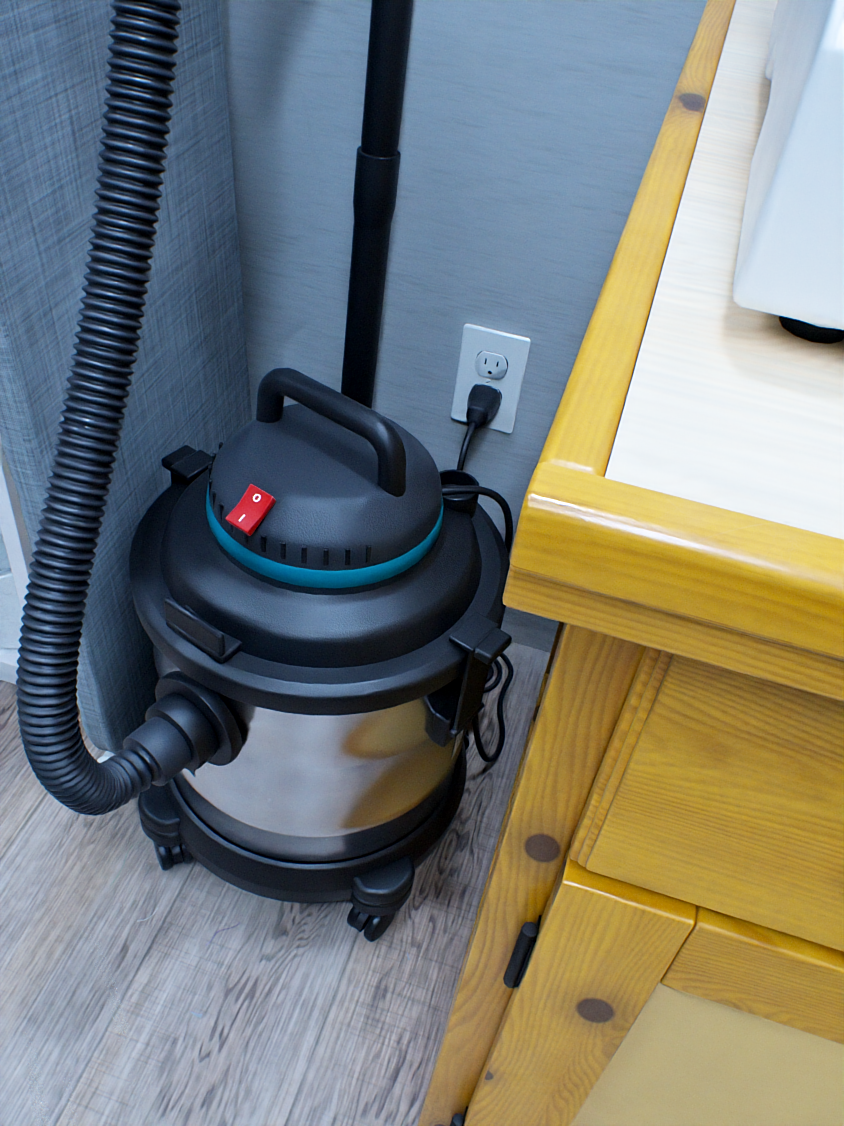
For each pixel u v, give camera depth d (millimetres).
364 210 881
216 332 977
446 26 829
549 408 1040
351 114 900
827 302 288
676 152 429
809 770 332
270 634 720
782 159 269
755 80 518
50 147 664
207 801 883
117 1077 850
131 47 521
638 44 796
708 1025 478
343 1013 908
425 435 1109
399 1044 893
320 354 1080
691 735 337
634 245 356
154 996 903
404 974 940
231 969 928
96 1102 835
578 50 812
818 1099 493
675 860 385
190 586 745
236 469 732
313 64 881
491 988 544
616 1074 541
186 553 763
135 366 841
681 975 440
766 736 327
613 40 799
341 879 906
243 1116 838
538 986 484
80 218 716
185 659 729
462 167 902
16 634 1066
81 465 580
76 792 666
